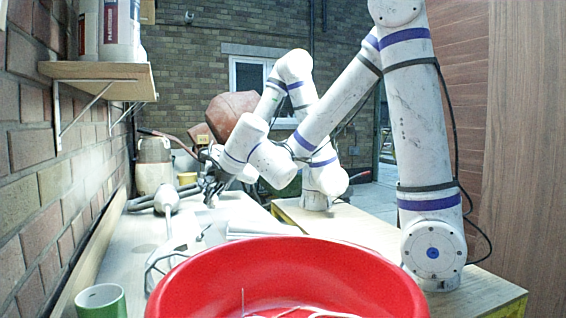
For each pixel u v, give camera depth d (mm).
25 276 395
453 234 672
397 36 698
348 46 4979
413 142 711
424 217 704
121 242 907
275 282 605
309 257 604
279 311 578
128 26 572
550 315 1045
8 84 373
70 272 613
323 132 990
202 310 506
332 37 4834
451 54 1664
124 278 692
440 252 688
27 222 428
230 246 568
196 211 1236
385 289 490
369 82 916
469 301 803
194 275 499
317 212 1660
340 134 5113
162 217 1164
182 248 706
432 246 695
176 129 4010
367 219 1542
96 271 688
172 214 1204
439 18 1715
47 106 538
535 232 1120
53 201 556
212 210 1252
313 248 602
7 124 377
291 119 4733
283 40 4496
